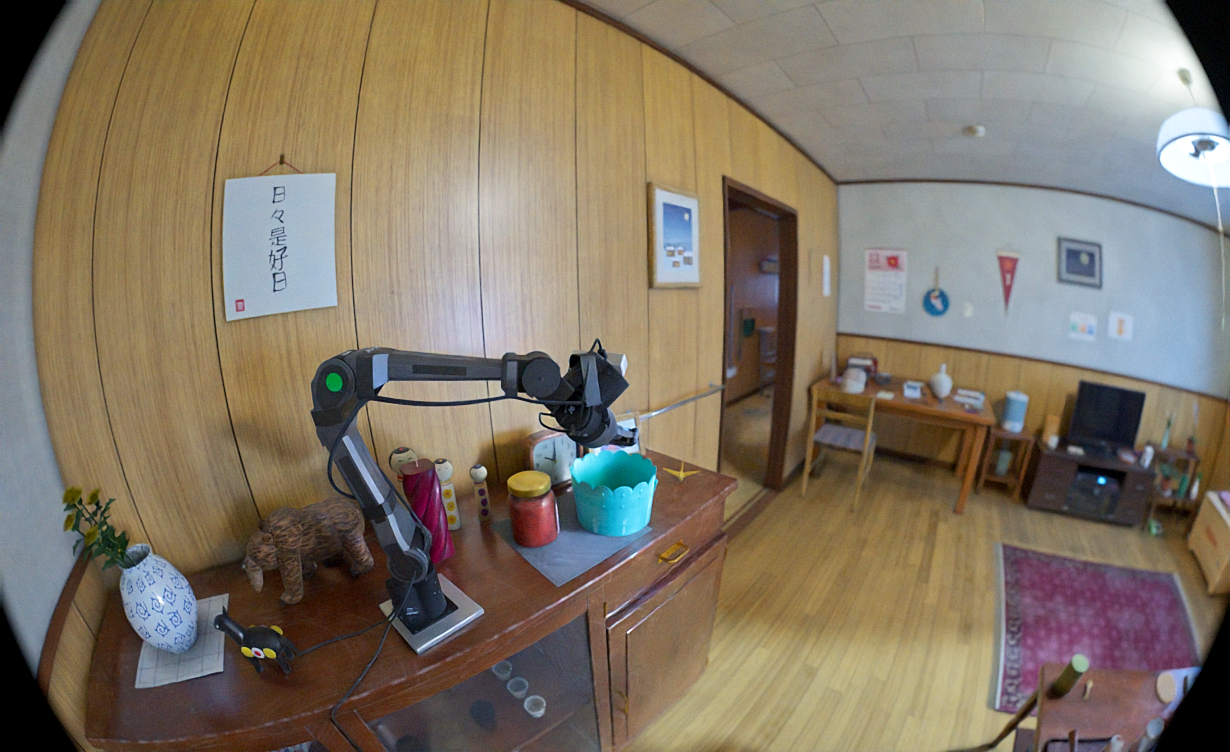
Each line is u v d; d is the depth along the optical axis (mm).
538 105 961
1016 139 1231
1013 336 2107
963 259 2341
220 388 532
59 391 207
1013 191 1871
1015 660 800
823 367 3106
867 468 2498
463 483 973
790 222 2346
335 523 576
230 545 539
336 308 702
